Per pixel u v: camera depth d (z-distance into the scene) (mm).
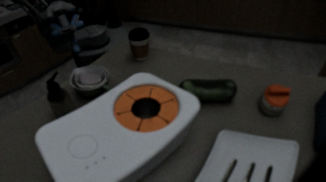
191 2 1669
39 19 770
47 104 410
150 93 239
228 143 125
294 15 636
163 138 134
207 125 191
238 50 1087
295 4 618
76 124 201
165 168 149
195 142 171
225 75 279
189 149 164
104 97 242
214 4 1433
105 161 130
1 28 1503
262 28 982
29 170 213
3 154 258
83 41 771
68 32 510
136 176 123
